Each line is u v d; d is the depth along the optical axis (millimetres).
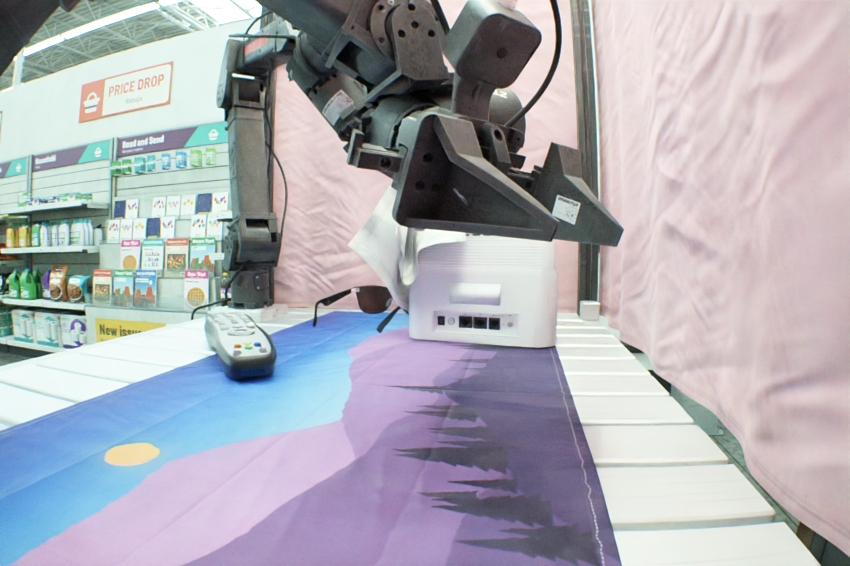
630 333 535
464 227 234
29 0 212
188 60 3259
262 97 746
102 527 160
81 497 180
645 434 274
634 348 2811
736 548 150
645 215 493
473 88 287
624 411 317
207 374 406
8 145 3711
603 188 744
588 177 737
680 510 184
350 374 423
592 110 722
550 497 206
